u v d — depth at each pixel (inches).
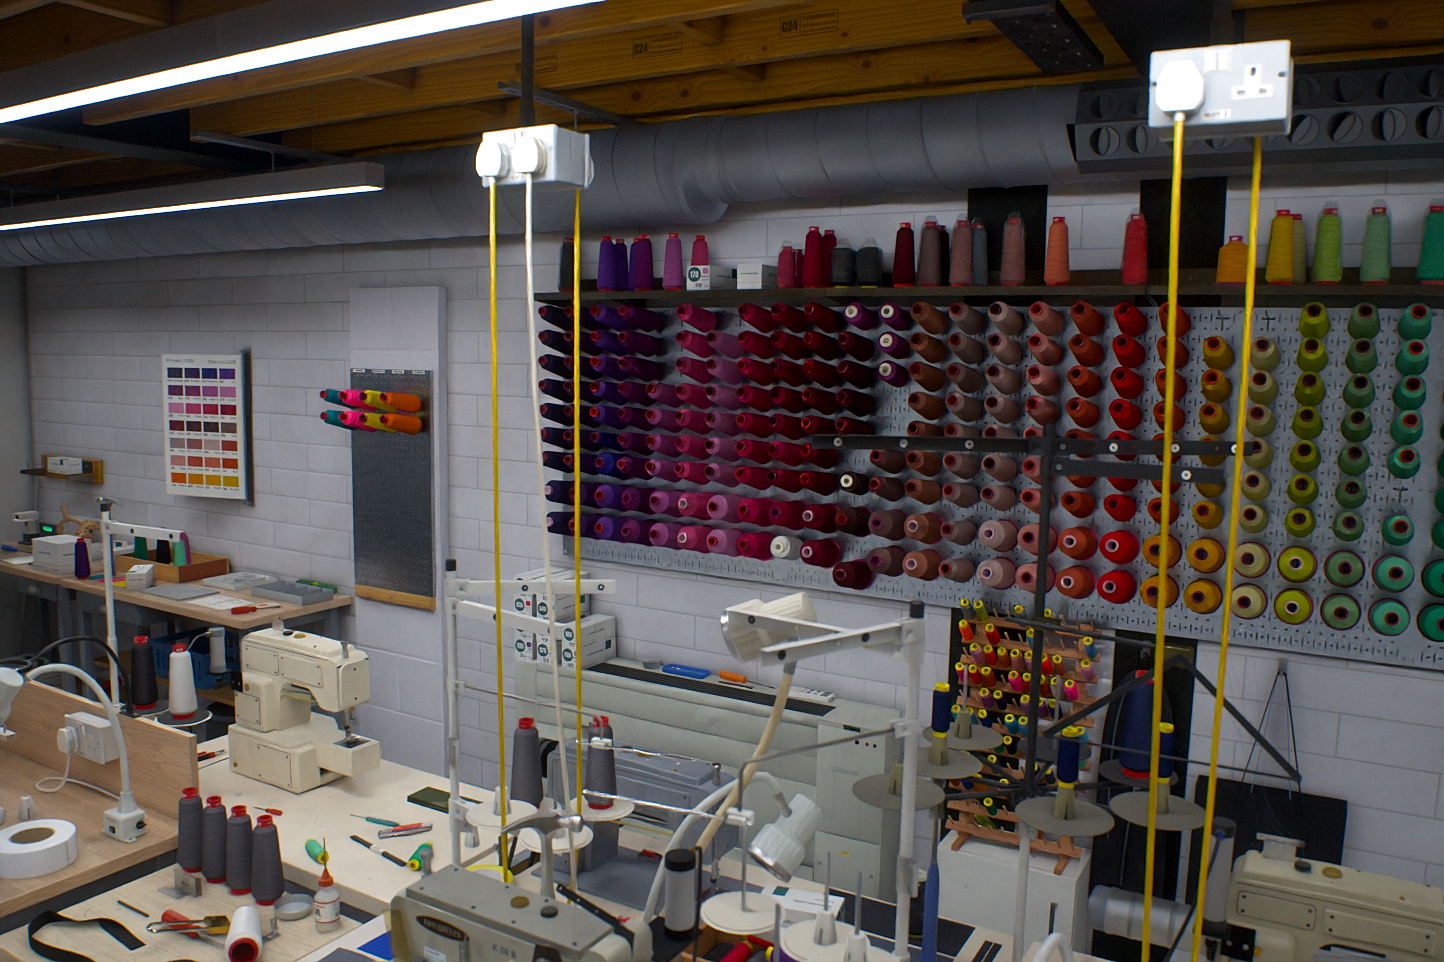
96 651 205.43
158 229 159.47
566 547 143.62
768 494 127.81
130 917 77.39
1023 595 113.72
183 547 175.20
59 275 200.43
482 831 93.91
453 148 131.61
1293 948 58.84
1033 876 108.40
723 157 111.62
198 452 178.02
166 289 183.71
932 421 117.00
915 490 111.68
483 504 151.34
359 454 159.27
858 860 118.28
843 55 110.73
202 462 177.97
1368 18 87.24
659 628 138.33
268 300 170.44
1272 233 93.96
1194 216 102.75
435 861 88.07
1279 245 93.37
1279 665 102.41
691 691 128.07
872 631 52.04
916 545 119.19
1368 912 57.70
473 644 154.78
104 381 195.68
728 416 124.88
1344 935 58.26
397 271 155.76
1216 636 104.42
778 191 111.61
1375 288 88.97
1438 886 97.04
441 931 57.57
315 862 87.18
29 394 209.36
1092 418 105.52
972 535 113.81
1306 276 98.25
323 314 164.31
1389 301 95.19
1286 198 98.69
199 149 147.13
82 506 203.17
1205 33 81.90
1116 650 110.17
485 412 149.66
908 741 54.72
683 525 133.71
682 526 133.27
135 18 93.41
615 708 133.17
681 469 125.40
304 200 142.03
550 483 137.77
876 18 93.41
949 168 101.15
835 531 123.21
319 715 108.56
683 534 128.16
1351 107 82.71
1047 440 64.79
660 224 121.03
